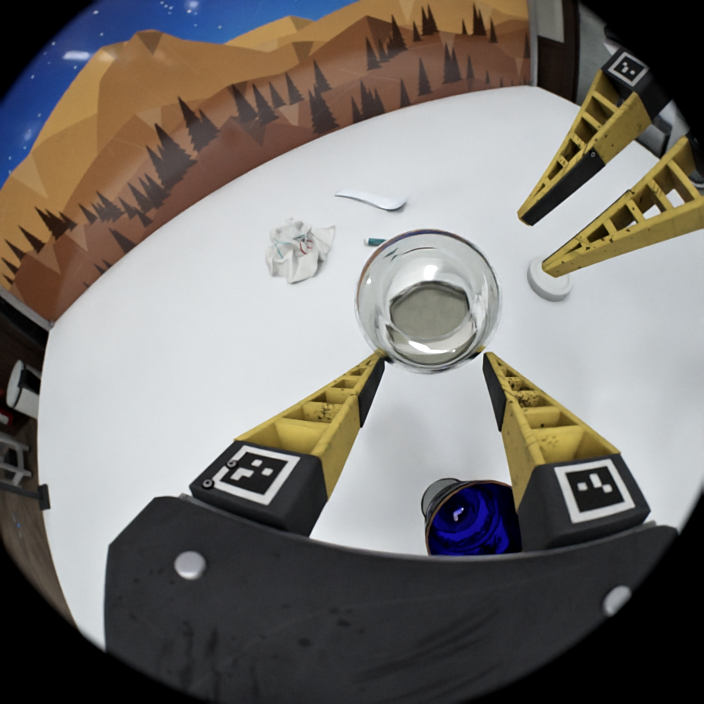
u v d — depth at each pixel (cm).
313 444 8.7
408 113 62.0
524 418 7.3
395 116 62.2
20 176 30.7
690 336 19.3
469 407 27.2
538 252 33.5
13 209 34.1
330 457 7.7
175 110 43.9
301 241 42.1
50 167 35.3
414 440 27.2
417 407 28.8
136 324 47.2
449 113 58.5
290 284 41.2
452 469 24.7
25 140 26.1
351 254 41.1
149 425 35.6
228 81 44.2
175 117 45.1
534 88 63.6
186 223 59.5
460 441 25.8
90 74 26.5
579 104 179.6
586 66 131.6
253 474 6.4
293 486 6.0
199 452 31.9
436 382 29.5
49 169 35.4
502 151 46.2
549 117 51.4
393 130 58.0
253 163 62.6
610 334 25.3
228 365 37.2
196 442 32.7
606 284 28.2
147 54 30.7
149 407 37.2
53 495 32.8
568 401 24.0
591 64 123.5
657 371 20.4
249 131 55.8
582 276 29.9
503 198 39.8
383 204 44.3
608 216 6.8
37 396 102.9
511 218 37.4
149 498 29.8
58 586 72.2
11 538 94.6
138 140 44.5
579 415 22.8
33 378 102.1
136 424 36.3
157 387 38.6
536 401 8.6
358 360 33.0
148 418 36.3
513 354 28.4
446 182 44.4
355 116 62.6
